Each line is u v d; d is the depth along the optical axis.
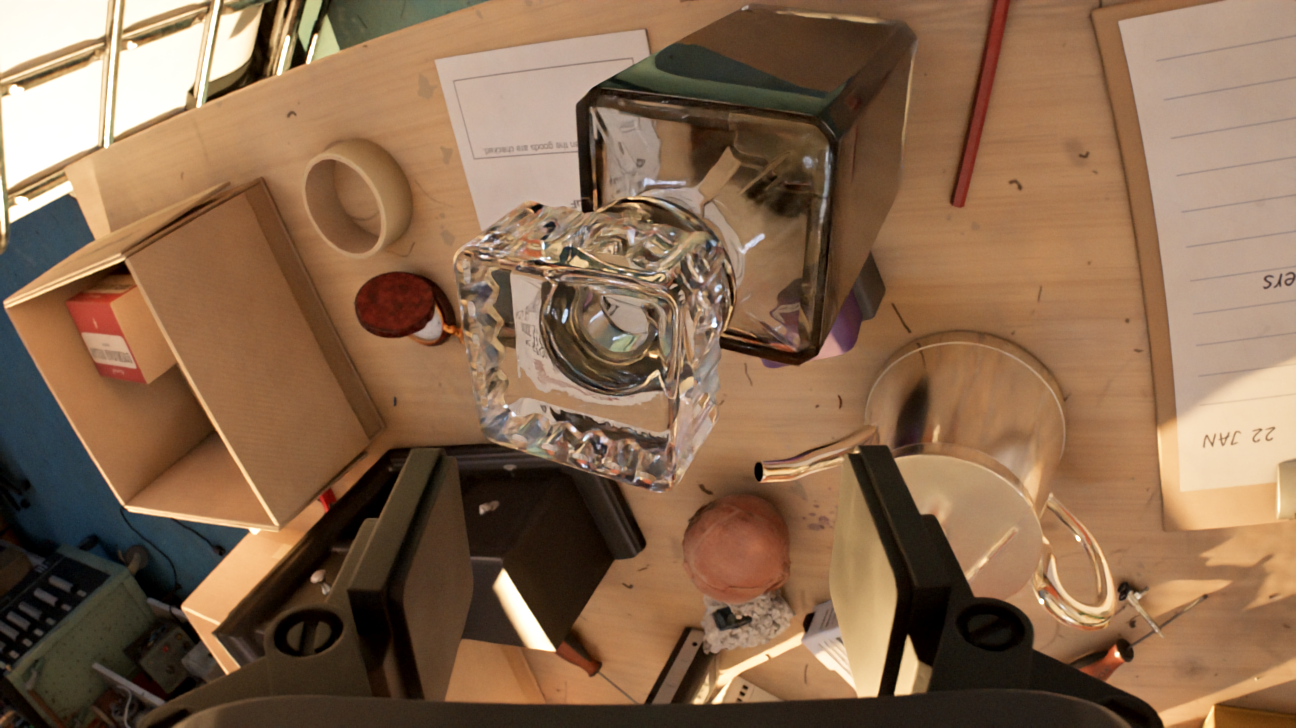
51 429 3.483
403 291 0.583
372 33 1.542
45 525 4.448
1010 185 0.402
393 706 0.072
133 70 1.198
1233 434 0.406
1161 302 0.392
